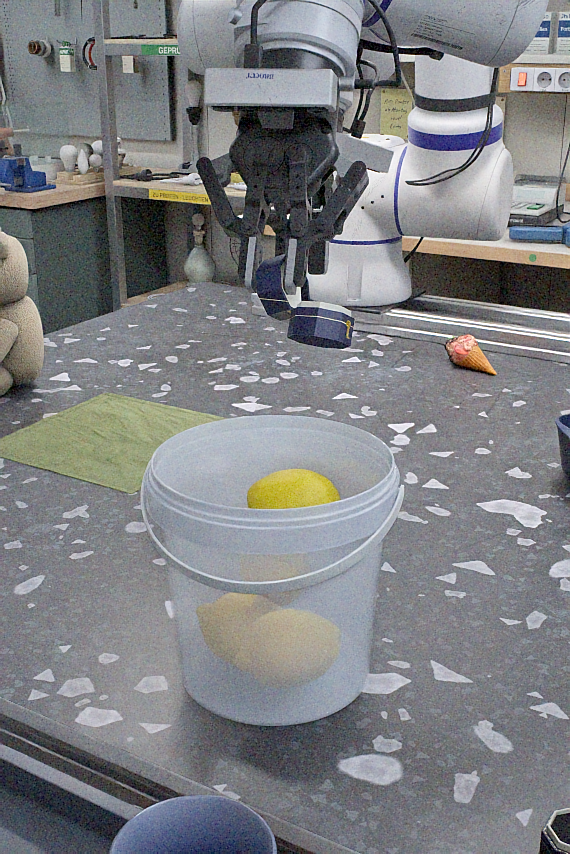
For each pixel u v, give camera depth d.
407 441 1.379
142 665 0.898
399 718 0.828
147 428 1.426
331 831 0.712
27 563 1.071
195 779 0.762
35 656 0.912
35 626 0.958
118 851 0.467
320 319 0.735
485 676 0.880
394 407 1.502
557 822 0.686
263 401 1.529
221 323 1.933
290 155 0.766
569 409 1.490
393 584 1.026
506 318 1.851
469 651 0.916
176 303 2.074
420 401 1.525
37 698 0.855
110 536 1.127
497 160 1.726
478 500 1.206
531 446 1.360
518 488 1.237
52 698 0.855
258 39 0.764
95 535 1.129
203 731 0.814
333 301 1.865
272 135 0.780
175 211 3.775
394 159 1.784
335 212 0.760
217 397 1.547
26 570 1.057
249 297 2.117
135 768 0.792
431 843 0.701
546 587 1.019
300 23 0.755
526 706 0.841
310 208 0.785
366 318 1.862
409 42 0.886
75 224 3.367
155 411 1.489
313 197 1.103
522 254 2.355
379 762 0.778
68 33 3.781
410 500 1.207
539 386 1.585
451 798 0.742
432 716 0.830
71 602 0.998
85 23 3.687
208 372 1.659
